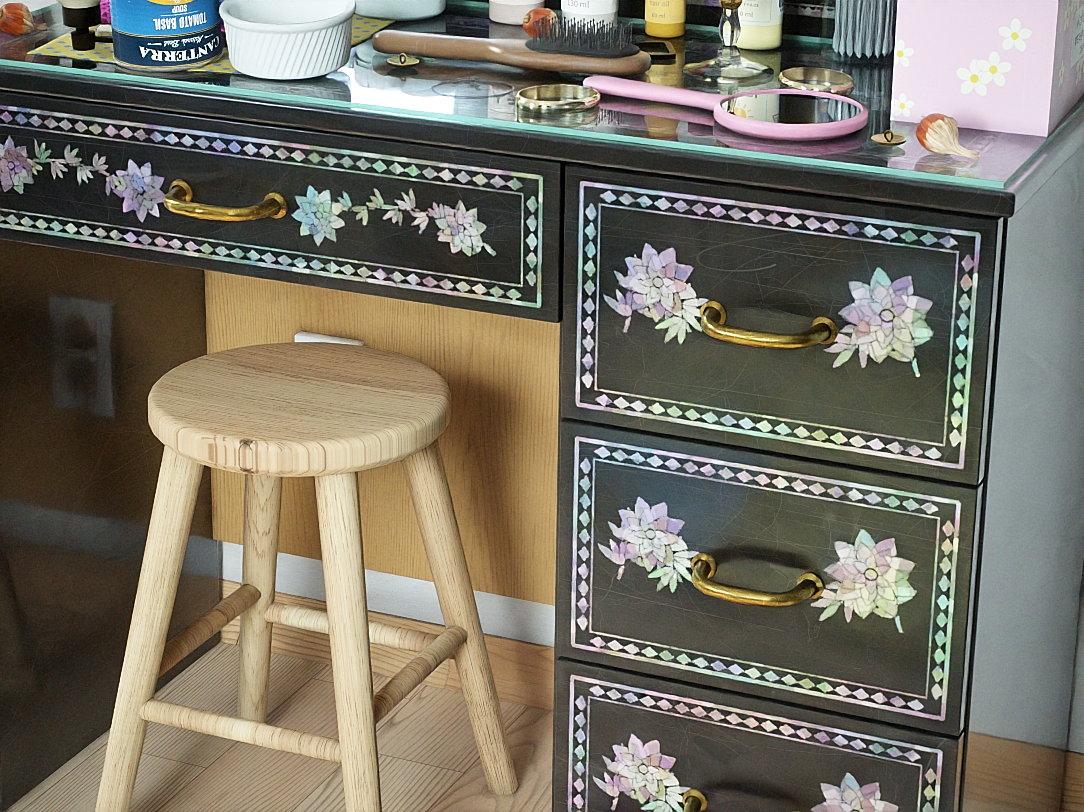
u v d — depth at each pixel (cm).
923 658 198.9
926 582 196.8
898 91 199.4
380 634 245.3
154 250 214.9
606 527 206.2
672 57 217.8
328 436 217.8
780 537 200.5
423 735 259.0
